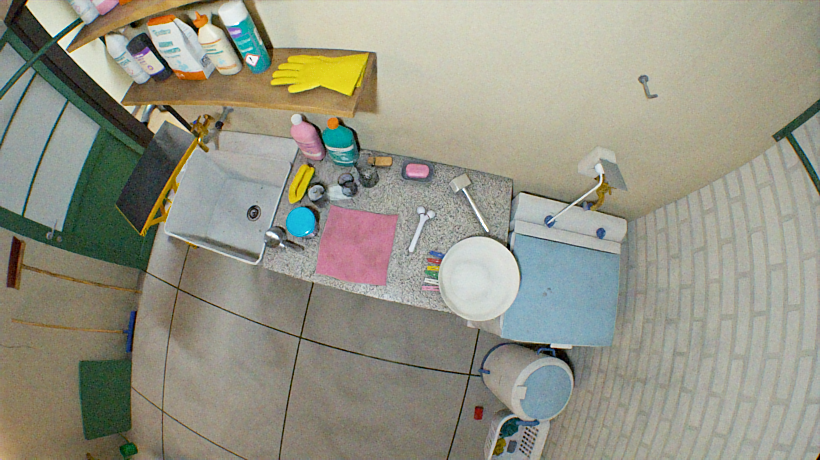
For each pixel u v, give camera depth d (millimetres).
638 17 330
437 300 956
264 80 604
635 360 874
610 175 682
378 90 773
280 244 965
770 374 208
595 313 928
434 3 468
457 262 982
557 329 916
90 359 1129
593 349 1211
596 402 1014
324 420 1529
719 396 377
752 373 282
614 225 993
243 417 1500
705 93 383
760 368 258
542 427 1318
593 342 893
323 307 1760
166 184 1336
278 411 1533
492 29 496
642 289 975
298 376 1618
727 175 560
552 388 1058
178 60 536
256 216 1367
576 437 1029
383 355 1673
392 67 673
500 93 675
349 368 1644
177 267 1813
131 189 1330
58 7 689
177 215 1102
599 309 931
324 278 977
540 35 472
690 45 310
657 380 702
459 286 967
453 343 1694
